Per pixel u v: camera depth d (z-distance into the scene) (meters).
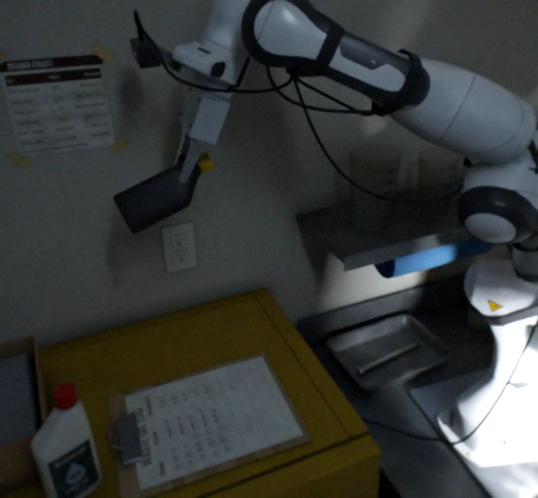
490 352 1.353
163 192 0.844
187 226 1.125
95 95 0.956
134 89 0.978
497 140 0.702
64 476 0.754
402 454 1.092
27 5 0.865
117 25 0.926
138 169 1.040
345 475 0.840
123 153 1.017
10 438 0.805
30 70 0.902
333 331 1.401
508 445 1.038
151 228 1.101
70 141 0.971
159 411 0.932
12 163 0.950
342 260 1.043
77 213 1.030
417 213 1.202
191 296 1.206
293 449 0.856
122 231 1.079
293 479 0.812
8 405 0.866
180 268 1.160
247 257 1.223
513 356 1.017
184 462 0.836
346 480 0.847
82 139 0.977
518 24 1.254
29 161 0.958
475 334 1.417
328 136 1.177
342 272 1.353
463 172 1.374
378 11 1.104
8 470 0.791
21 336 1.087
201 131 0.792
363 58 0.668
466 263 1.516
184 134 0.868
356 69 0.672
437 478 1.040
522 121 0.696
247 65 0.796
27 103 0.920
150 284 1.153
